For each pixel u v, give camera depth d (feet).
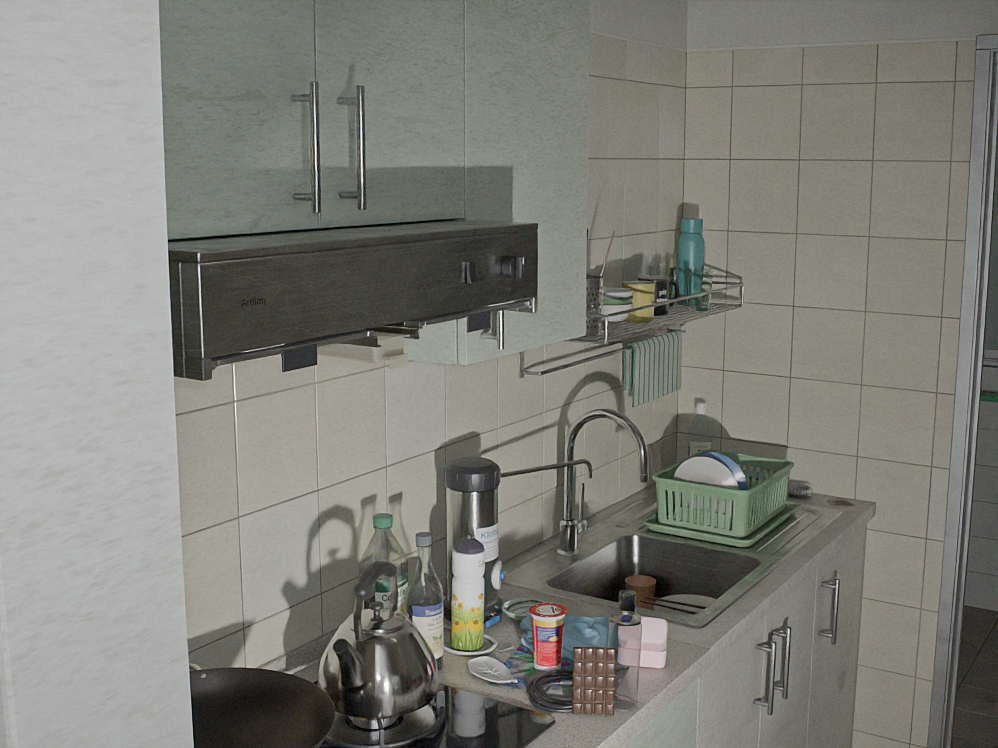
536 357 8.994
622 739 6.283
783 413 10.742
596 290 8.590
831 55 10.031
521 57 6.488
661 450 11.105
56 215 1.895
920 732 10.441
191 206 4.590
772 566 8.701
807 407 10.607
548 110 6.782
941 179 9.680
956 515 9.968
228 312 4.190
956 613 10.188
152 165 2.052
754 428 10.920
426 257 5.158
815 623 9.377
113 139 1.975
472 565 7.131
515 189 6.564
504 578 7.744
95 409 1.998
